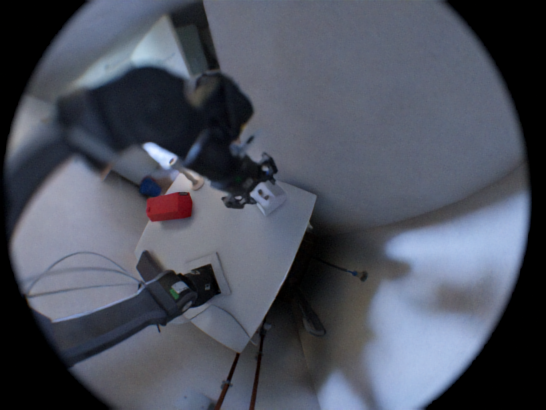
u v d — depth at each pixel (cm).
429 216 15.0
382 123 11.6
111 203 51.2
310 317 37.9
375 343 10.2
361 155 18.6
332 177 28.9
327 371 12.2
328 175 29.0
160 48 95.5
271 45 9.2
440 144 6.4
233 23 6.7
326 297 44.4
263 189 28.1
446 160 6.6
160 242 32.0
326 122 17.2
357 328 18.6
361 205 31.8
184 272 27.9
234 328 20.8
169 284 14.4
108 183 65.8
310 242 105.9
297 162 30.9
